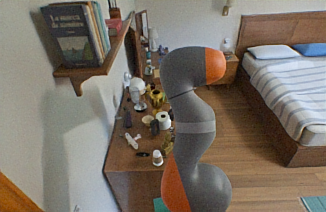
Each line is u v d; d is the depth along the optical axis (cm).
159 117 138.6
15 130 52.5
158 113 141.9
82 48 67.1
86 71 70.1
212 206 56.8
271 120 238.8
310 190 192.1
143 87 176.2
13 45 53.0
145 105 161.8
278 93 218.5
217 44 324.0
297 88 220.5
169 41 320.4
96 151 110.7
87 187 96.7
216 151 235.5
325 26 300.3
